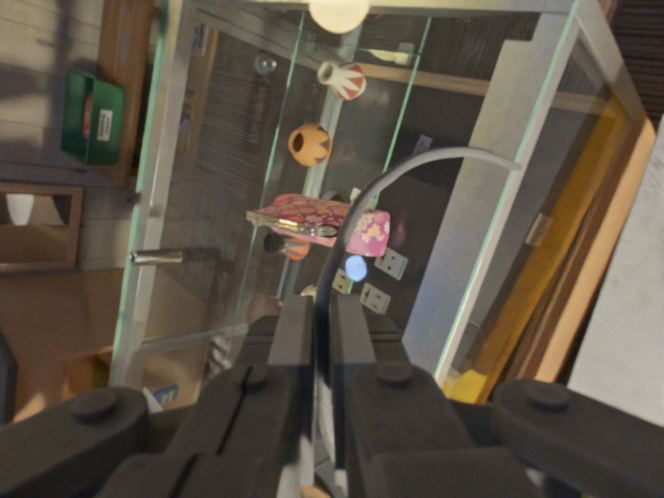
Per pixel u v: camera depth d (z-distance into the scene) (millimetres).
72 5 1804
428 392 56
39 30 1755
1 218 1889
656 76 1006
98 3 1867
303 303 93
